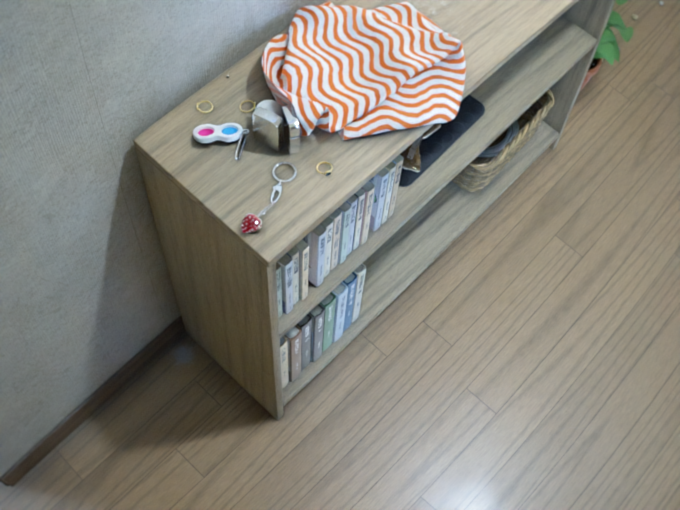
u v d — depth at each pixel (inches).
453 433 59.89
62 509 55.40
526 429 60.24
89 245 45.18
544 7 47.42
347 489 57.54
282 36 44.41
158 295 55.92
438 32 45.18
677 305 65.80
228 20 41.49
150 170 42.34
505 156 64.74
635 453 59.54
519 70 57.66
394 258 63.63
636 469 58.92
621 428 60.49
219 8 40.19
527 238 68.12
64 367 51.76
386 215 50.51
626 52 79.33
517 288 65.85
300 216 39.54
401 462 58.68
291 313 47.83
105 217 44.67
